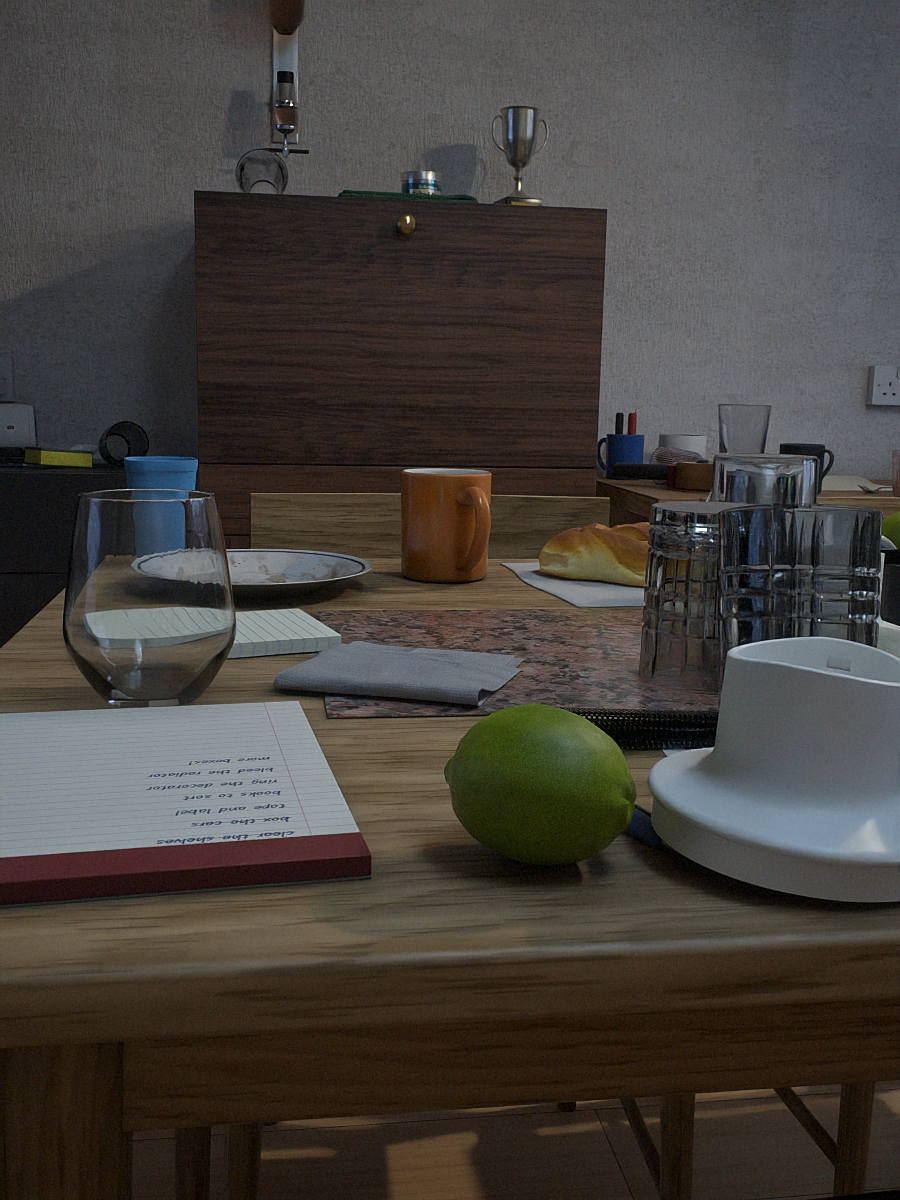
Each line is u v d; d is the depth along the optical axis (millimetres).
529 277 2158
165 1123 429
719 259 2602
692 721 574
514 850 411
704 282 2606
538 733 407
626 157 2534
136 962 348
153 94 2378
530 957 361
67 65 2347
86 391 2461
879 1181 1414
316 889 401
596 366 2205
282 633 768
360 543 1378
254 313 2100
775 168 2584
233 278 2085
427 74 2446
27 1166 409
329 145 2444
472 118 2475
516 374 2186
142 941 361
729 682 430
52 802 454
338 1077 435
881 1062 468
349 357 2137
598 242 2165
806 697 403
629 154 2534
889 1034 466
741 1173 1423
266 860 402
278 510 1348
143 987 345
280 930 370
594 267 2172
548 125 2499
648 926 379
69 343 2439
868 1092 1095
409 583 1039
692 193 2568
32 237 2393
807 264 2632
